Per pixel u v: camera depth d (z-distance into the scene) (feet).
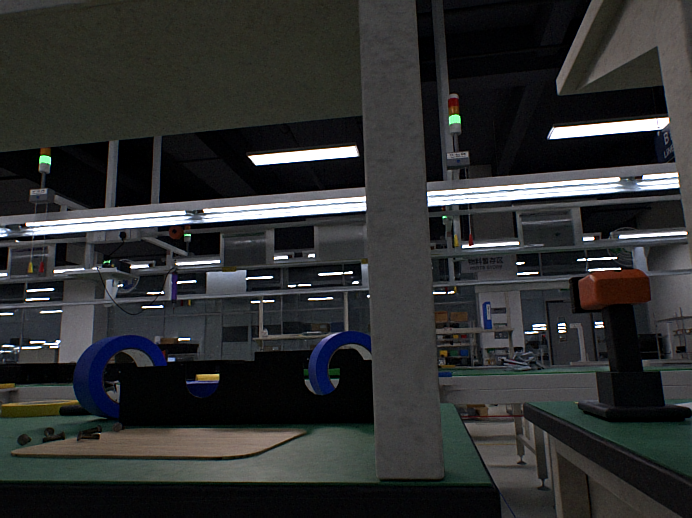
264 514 1.015
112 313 46.527
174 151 28.192
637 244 9.943
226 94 1.990
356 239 10.878
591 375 7.500
